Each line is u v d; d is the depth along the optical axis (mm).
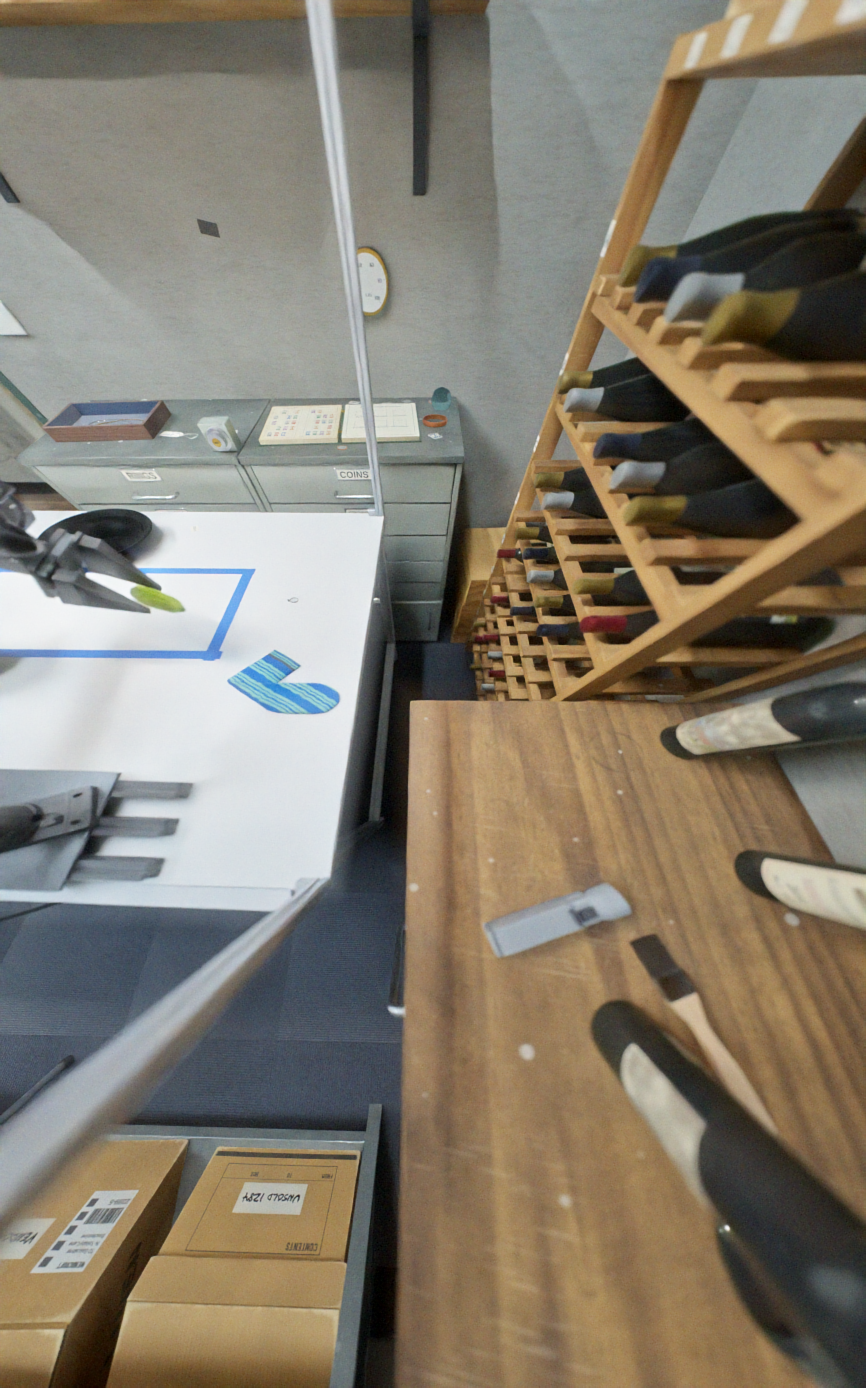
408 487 822
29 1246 596
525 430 992
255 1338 516
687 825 421
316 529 768
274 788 458
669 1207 270
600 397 482
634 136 549
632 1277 254
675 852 405
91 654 583
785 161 468
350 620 619
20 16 439
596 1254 259
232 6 423
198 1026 157
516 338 793
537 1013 332
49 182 597
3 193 602
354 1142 774
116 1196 670
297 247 665
